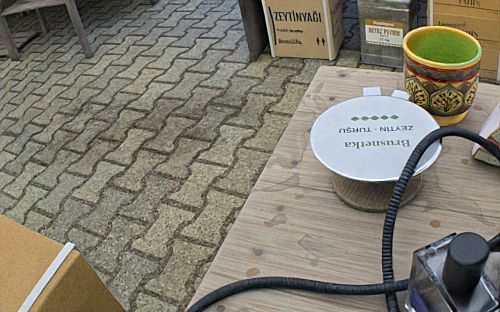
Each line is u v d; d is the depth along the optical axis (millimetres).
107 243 1523
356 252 392
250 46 2203
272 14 2098
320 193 451
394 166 379
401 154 388
